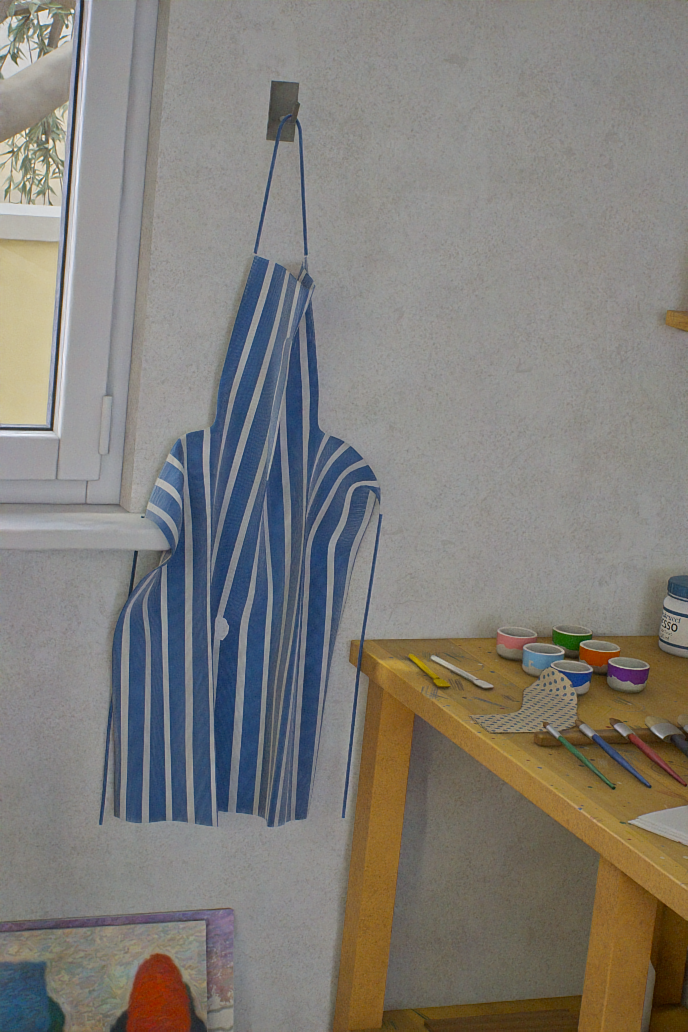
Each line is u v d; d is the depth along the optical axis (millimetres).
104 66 3148
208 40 3170
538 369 3472
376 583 3454
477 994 3687
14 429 3255
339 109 3262
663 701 3278
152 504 3244
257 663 3394
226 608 3370
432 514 3462
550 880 3689
